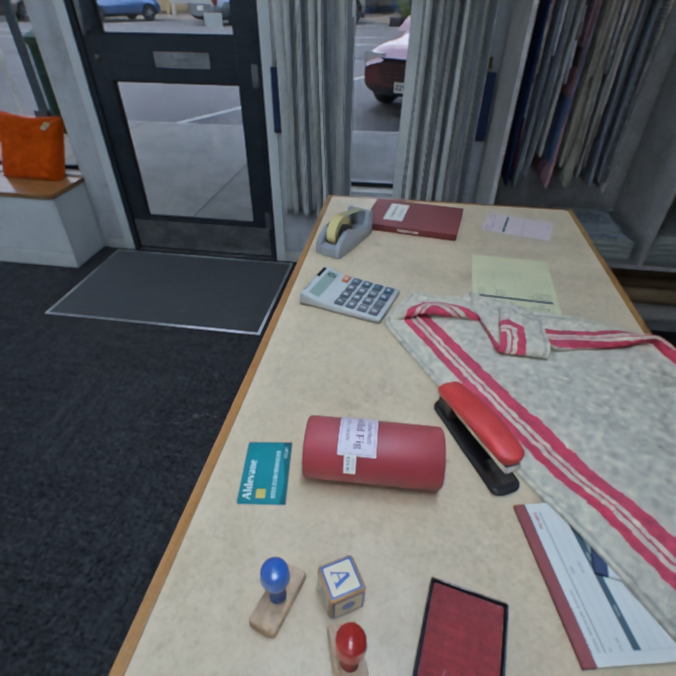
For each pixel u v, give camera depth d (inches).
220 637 15.80
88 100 96.45
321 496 20.09
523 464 21.24
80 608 50.17
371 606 16.58
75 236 107.44
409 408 24.24
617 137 72.15
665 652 15.35
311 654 15.40
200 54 88.58
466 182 90.40
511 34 74.60
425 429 19.60
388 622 16.17
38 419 71.67
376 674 14.97
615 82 69.15
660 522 18.63
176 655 15.38
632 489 20.08
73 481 62.81
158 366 81.52
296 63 83.36
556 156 74.60
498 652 15.11
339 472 19.25
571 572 17.38
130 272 107.68
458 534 18.73
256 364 27.03
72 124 100.57
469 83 78.78
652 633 15.78
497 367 26.59
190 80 91.80
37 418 71.83
